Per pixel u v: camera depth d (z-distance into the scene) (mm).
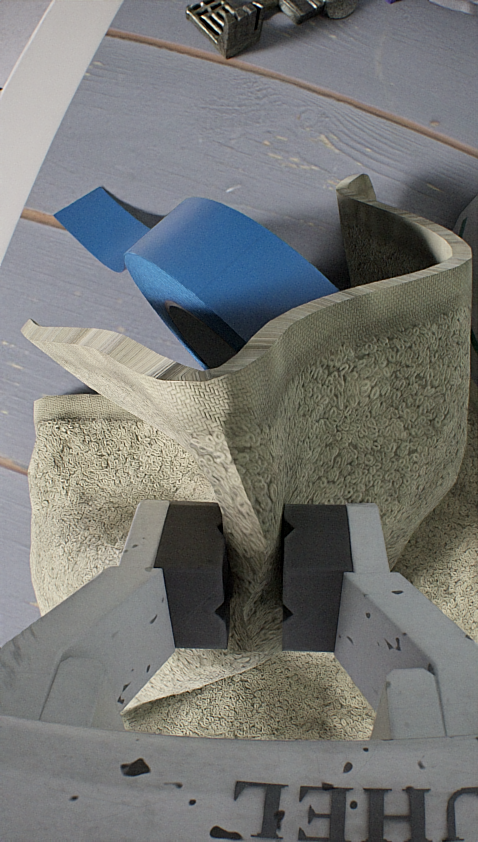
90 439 186
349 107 209
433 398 112
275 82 207
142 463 182
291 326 89
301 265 110
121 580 78
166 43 204
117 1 204
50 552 164
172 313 158
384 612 72
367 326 100
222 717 177
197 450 79
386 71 211
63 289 198
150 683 123
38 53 201
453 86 213
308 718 184
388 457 112
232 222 116
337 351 99
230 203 204
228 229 116
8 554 195
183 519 89
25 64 200
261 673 183
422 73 212
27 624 195
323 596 82
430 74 212
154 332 201
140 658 82
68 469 184
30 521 196
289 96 207
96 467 184
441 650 65
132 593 76
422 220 133
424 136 211
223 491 82
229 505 83
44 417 187
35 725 51
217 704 178
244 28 191
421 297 103
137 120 202
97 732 51
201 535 86
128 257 139
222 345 180
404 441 112
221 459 78
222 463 78
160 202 202
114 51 202
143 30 203
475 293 181
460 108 213
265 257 111
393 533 123
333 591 81
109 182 201
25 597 195
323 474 106
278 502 86
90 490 180
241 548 84
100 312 199
